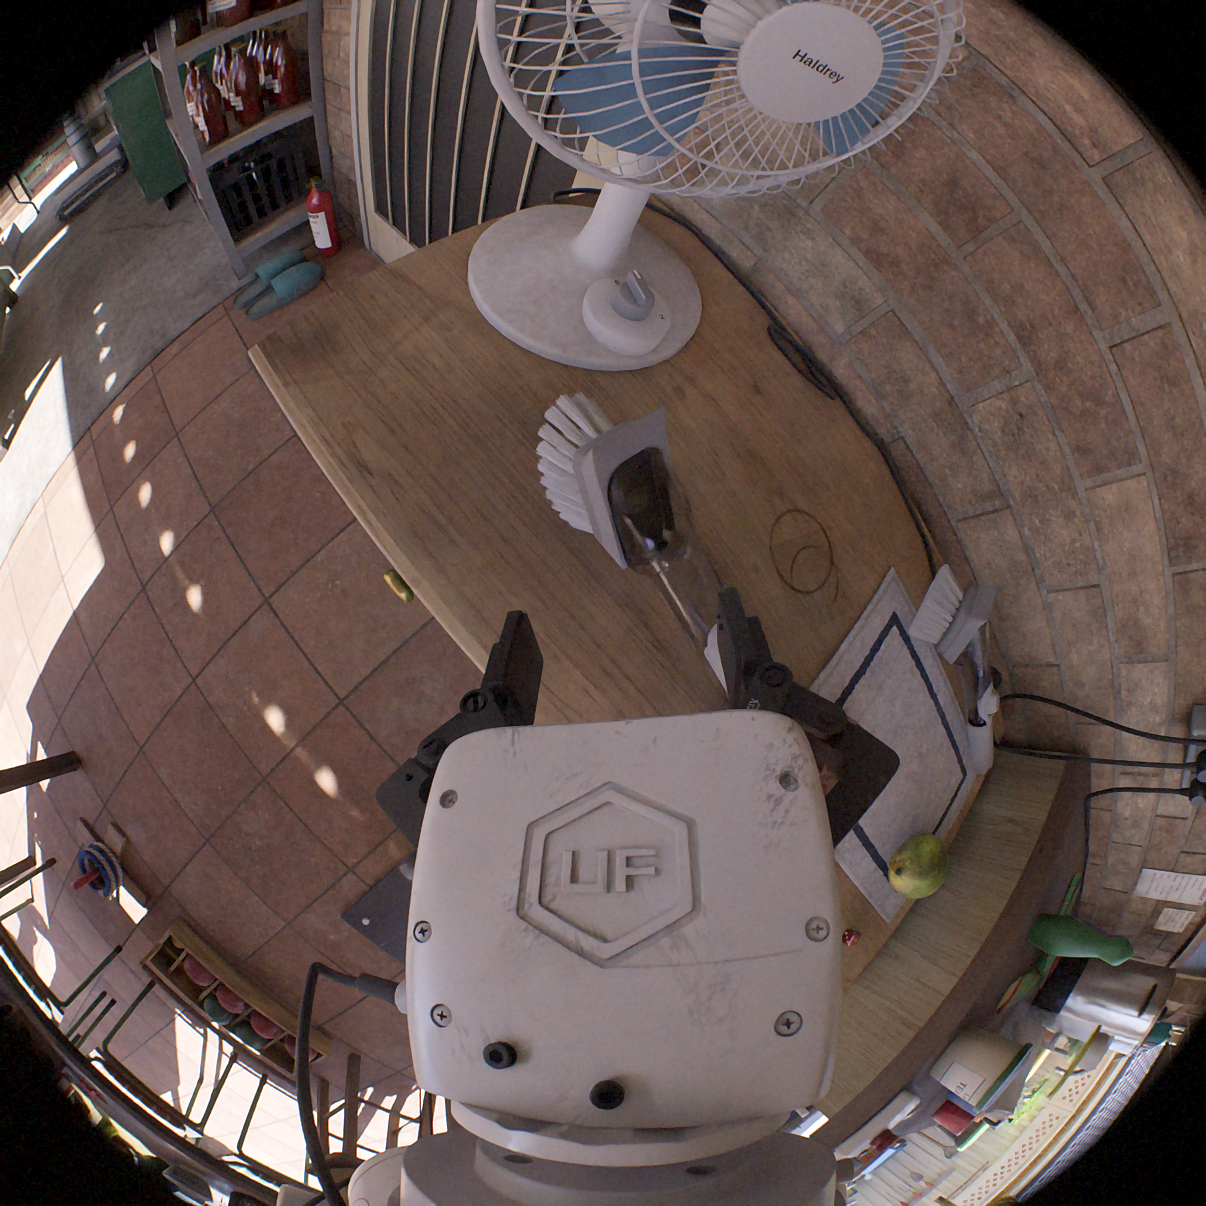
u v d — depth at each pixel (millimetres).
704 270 362
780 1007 53
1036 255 148
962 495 374
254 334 848
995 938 275
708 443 336
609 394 314
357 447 257
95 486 656
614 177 173
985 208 154
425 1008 59
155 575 737
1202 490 106
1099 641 287
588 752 104
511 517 285
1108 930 334
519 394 294
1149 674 226
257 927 715
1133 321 105
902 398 363
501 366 292
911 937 373
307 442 247
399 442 266
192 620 771
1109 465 199
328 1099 562
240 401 837
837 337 375
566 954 67
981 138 104
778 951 61
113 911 509
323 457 250
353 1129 416
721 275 368
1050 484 271
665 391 329
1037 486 286
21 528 504
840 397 389
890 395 372
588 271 280
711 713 107
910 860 318
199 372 789
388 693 916
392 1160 65
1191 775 144
